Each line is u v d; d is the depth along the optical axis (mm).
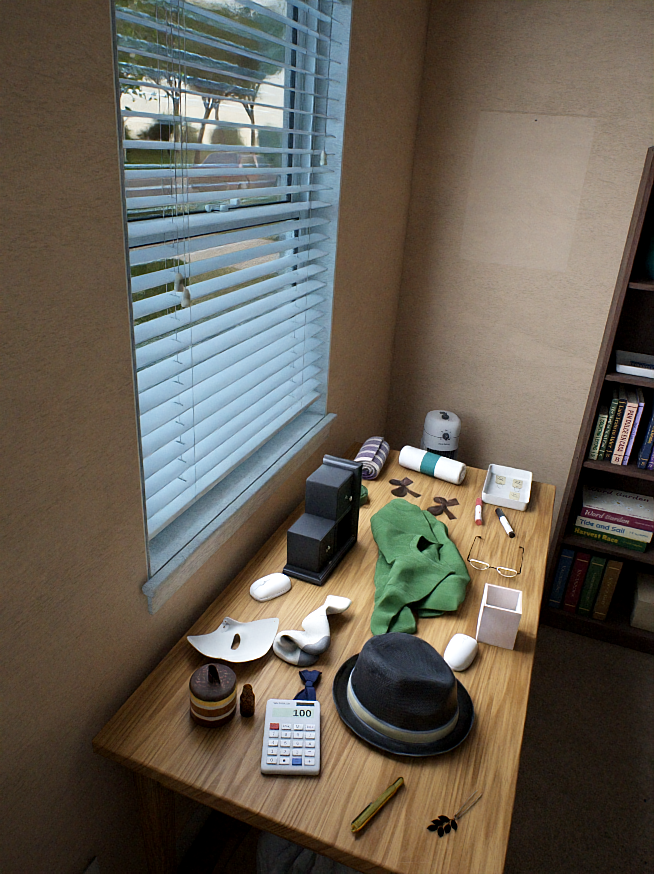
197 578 1417
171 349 1172
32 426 859
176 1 1012
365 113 1793
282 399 1791
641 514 2325
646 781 1938
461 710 1203
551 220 2280
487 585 1403
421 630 1402
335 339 1957
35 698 978
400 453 2094
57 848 1114
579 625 2523
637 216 1932
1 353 784
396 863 933
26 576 906
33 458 873
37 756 1011
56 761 1061
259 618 1404
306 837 968
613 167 2147
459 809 1018
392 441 2852
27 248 787
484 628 1362
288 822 981
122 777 1282
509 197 2302
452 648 1315
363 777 1062
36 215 789
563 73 2096
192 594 1410
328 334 1905
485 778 1073
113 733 1107
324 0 1541
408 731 1115
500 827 994
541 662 2385
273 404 1655
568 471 2607
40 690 986
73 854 1166
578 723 2131
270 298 1585
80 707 1096
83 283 893
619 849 1731
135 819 1372
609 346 2069
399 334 2652
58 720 1044
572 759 1998
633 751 2038
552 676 2323
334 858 1059
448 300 2525
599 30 2015
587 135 2139
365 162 1878
